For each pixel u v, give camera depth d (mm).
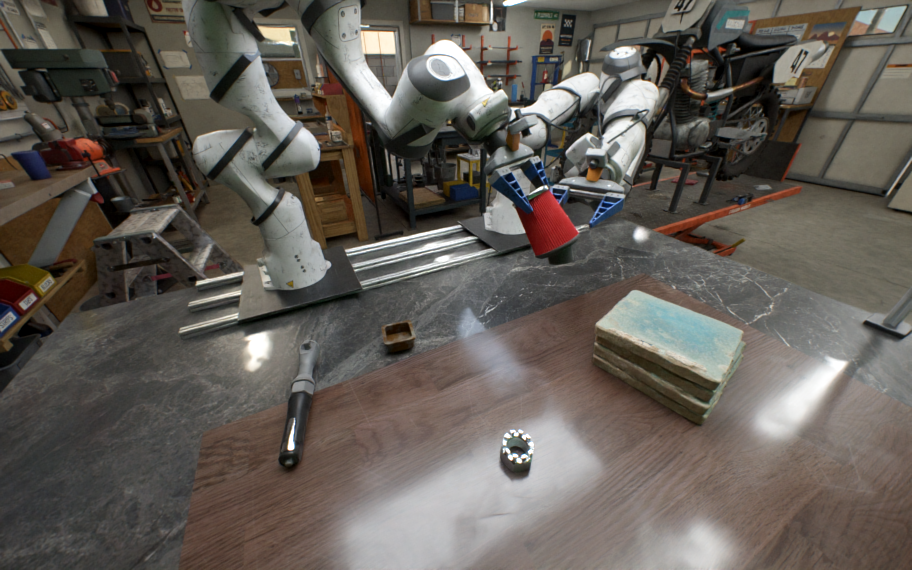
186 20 585
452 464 488
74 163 1700
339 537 413
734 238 2943
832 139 4008
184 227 1776
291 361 680
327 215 2935
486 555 394
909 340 687
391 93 7902
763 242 2861
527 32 6019
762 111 2469
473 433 529
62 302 2172
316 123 3769
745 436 513
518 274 956
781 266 2506
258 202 754
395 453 504
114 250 1384
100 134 2466
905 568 374
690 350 542
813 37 3845
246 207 4028
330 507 443
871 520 414
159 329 781
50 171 1674
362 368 659
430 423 547
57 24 3026
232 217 3737
